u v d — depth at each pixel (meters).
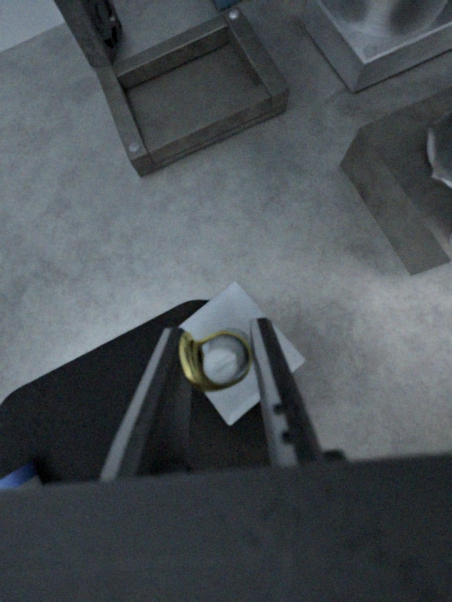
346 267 0.140
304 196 0.151
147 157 0.155
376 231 0.142
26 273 0.163
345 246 0.142
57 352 0.150
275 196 0.154
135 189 0.167
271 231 0.149
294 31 0.177
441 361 0.125
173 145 0.155
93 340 0.149
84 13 0.159
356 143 0.133
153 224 0.160
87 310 0.153
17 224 0.172
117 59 0.192
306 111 0.163
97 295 0.154
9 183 0.180
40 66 0.200
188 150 0.163
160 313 0.147
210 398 0.129
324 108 0.162
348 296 0.137
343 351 0.131
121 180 0.169
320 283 0.140
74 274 0.159
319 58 0.170
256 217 0.152
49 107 0.190
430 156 0.117
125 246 0.159
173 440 0.064
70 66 0.196
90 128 0.181
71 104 0.188
